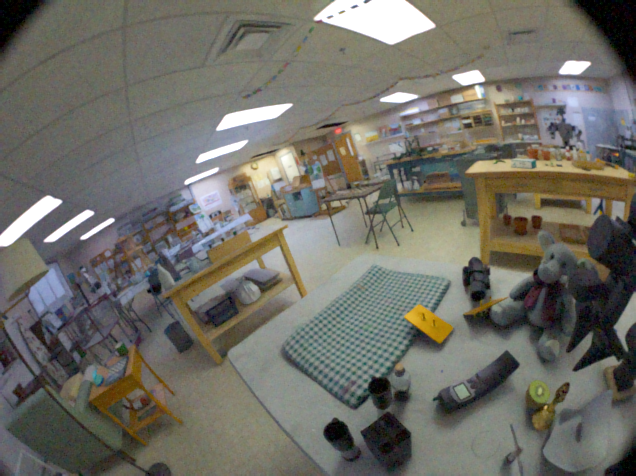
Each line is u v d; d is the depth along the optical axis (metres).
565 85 1.484
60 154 0.978
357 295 0.748
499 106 3.164
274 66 1.639
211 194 7.247
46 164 0.906
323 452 0.338
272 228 2.061
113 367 1.090
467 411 0.297
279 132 4.891
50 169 1.013
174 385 1.664
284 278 2.310
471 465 0.205
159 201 6.274
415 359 0.463
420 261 0.829
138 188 3.719
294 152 7.490
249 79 1.742
